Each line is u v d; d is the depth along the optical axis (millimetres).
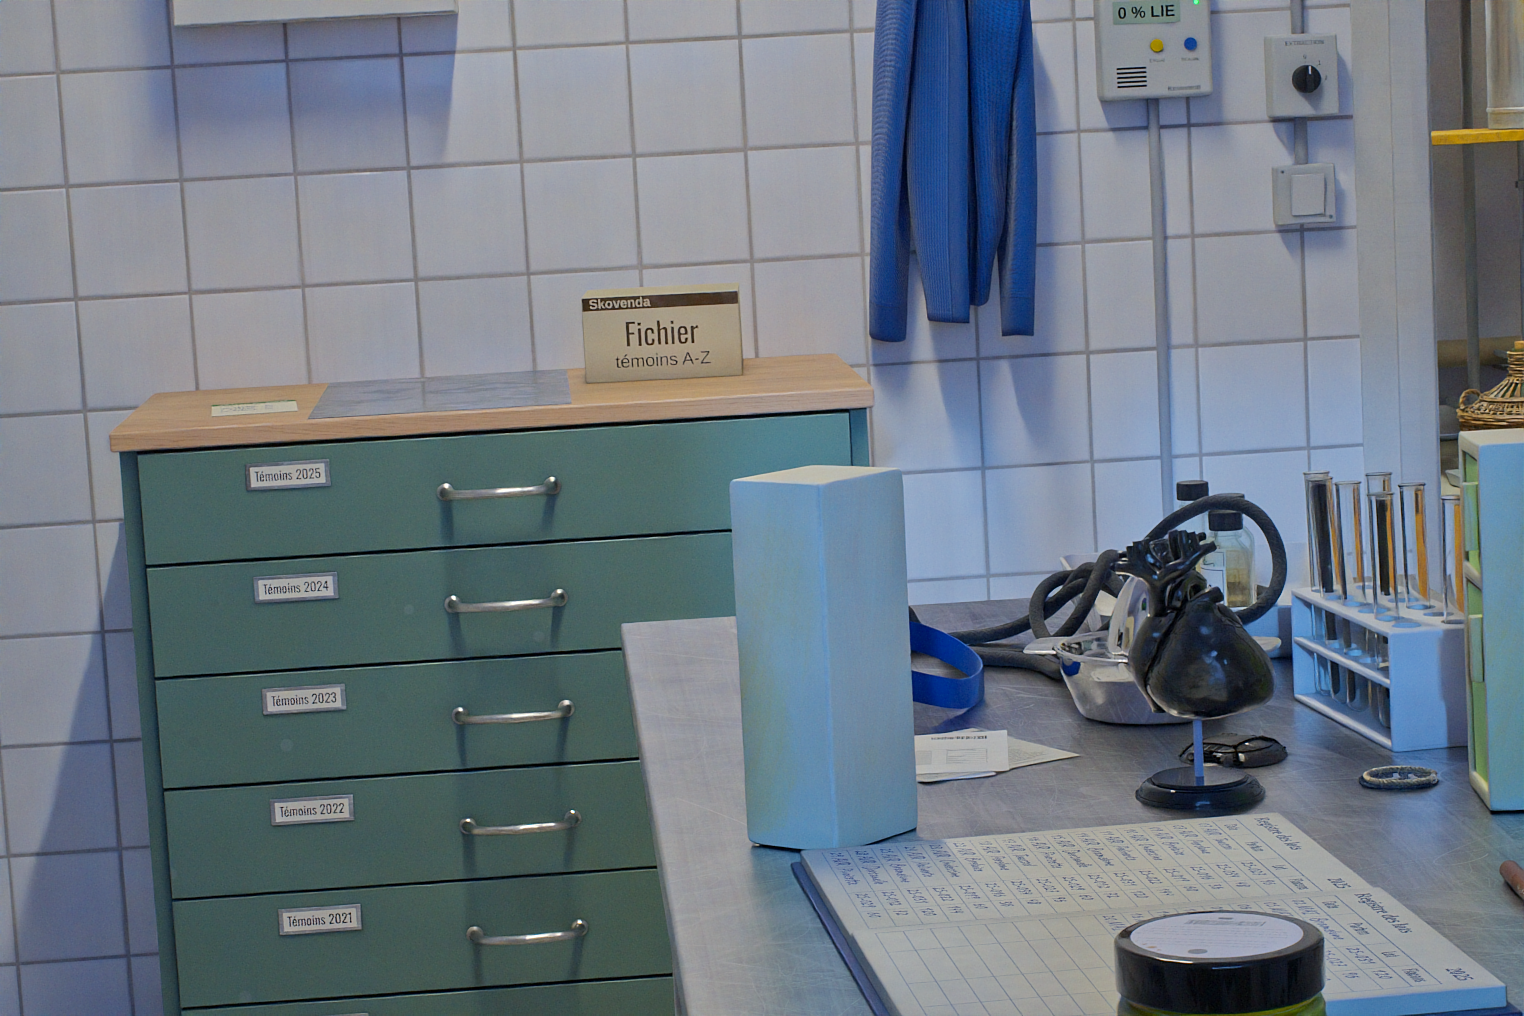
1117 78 4570
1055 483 4693
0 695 4625
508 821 4186
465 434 4135
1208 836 1869
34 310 4561
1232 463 4707
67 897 4668
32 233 4548
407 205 4579
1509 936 1676
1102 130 4635
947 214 4478
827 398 4146
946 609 2733
